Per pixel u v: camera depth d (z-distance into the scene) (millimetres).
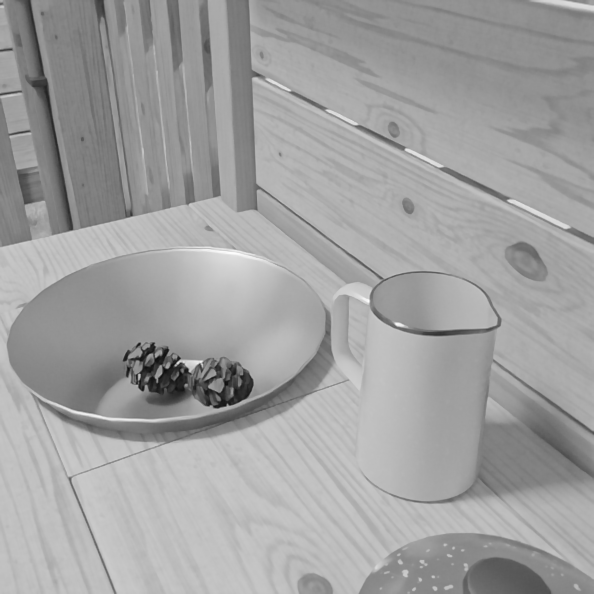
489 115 523
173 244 841
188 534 498
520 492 516
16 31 1658
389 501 513
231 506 516
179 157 1232
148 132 1344
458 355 457
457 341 453
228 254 776
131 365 724
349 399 603
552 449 548
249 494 524
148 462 556
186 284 787
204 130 1104
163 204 1388
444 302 515
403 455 496
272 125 815
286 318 728
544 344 533
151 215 907
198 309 787
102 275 769
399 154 626
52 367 701
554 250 502
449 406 474
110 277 772
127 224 890
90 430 589
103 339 763
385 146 641
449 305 514
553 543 482
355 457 549
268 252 814
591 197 466
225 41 806
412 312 525
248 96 841
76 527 509
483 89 522
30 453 571
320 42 689
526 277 531
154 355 720
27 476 551
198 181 1182
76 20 1361
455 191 574
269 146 834
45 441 581
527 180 507
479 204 554
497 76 508
